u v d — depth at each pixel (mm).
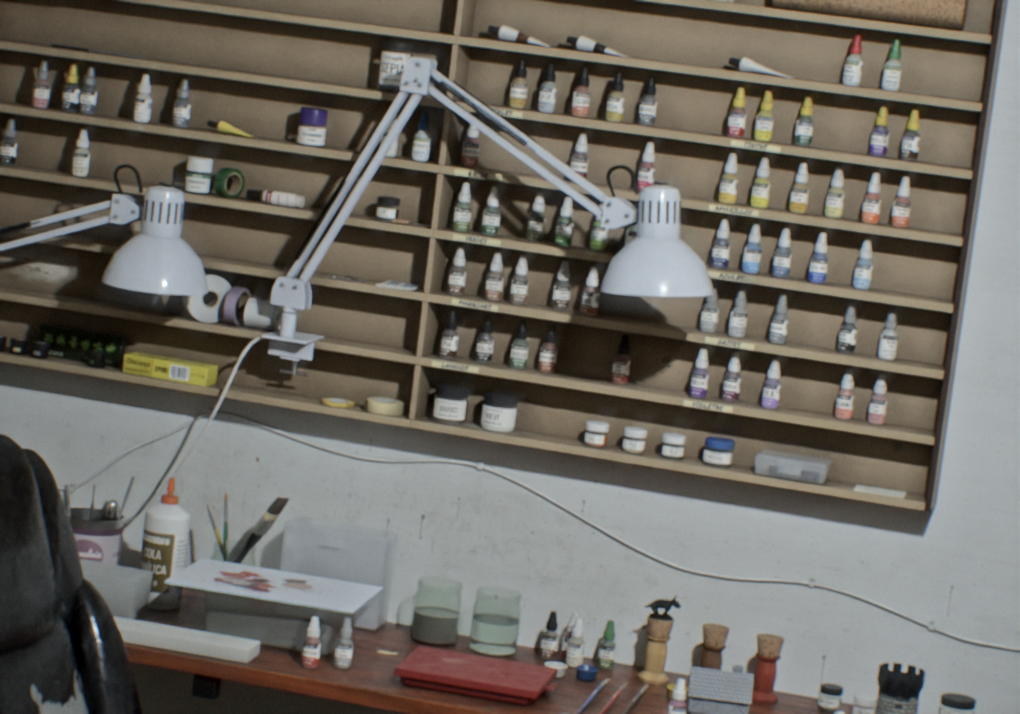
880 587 4463
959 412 4405
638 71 4475
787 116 4422
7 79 4745
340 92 4524
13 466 4053
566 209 4470
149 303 4720
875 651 4475
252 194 4606
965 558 4424
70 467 4790
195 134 4592
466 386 4596
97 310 4665
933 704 4460
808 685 4507
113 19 4687
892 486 4437
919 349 4406
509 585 4616
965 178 4290
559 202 4528
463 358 4577
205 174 4673
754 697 4431
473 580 4630
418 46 4561
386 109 4585
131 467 4762
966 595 4430
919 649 4457
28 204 4757
